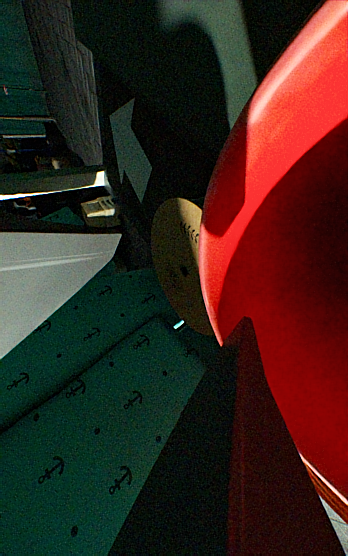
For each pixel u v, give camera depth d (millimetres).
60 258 63
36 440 201
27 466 190
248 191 65
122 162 336
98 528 174
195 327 161
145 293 301
